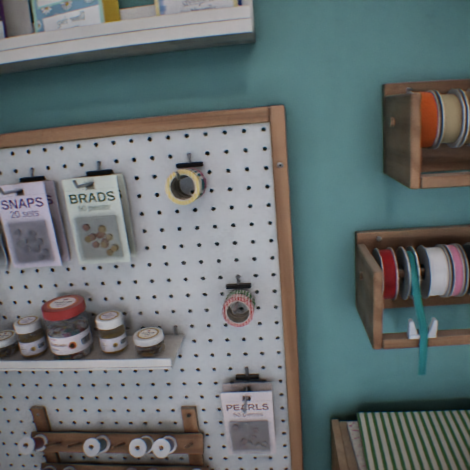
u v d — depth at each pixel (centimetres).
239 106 58.9
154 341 59.8
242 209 60.3
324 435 73.0
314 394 70.8
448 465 55.9
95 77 59.0
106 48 49.4
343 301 65.9
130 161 59.5
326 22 55.1
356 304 64.9
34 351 61.6
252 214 60.5
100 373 69.6
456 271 54.6
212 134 57.7
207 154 61.0
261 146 57.8
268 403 64.1
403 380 69.0
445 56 55.2
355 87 57.2
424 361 53.4
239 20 47.6
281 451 71.5
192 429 70.5
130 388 70.0
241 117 56.2
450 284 54.8
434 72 55.9
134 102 59.6
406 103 47.0
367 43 55.5
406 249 59.9
